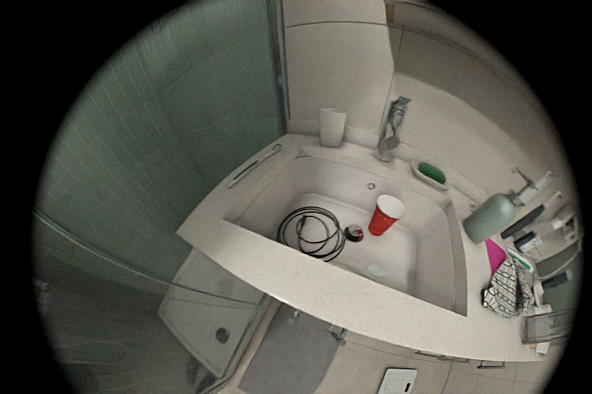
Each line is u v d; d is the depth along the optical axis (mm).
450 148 208
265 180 275
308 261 176
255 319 802
